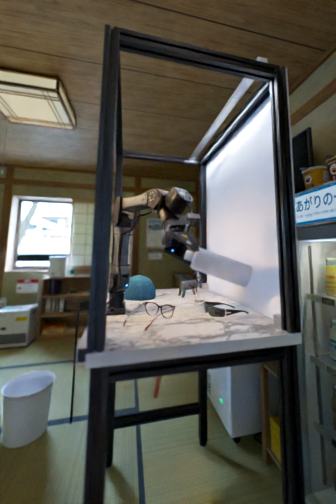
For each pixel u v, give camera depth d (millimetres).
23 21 1204
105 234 563
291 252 697
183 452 1270
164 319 787
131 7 1132
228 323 747
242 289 1009
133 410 1601
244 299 989
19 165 3218
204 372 1363
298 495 621
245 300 981
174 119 2092
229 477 1131
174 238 666
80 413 1570
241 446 1311
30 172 3259
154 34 1272
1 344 2578
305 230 796
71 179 3382
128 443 1327
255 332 665
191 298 1140
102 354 528
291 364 665
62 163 3163
